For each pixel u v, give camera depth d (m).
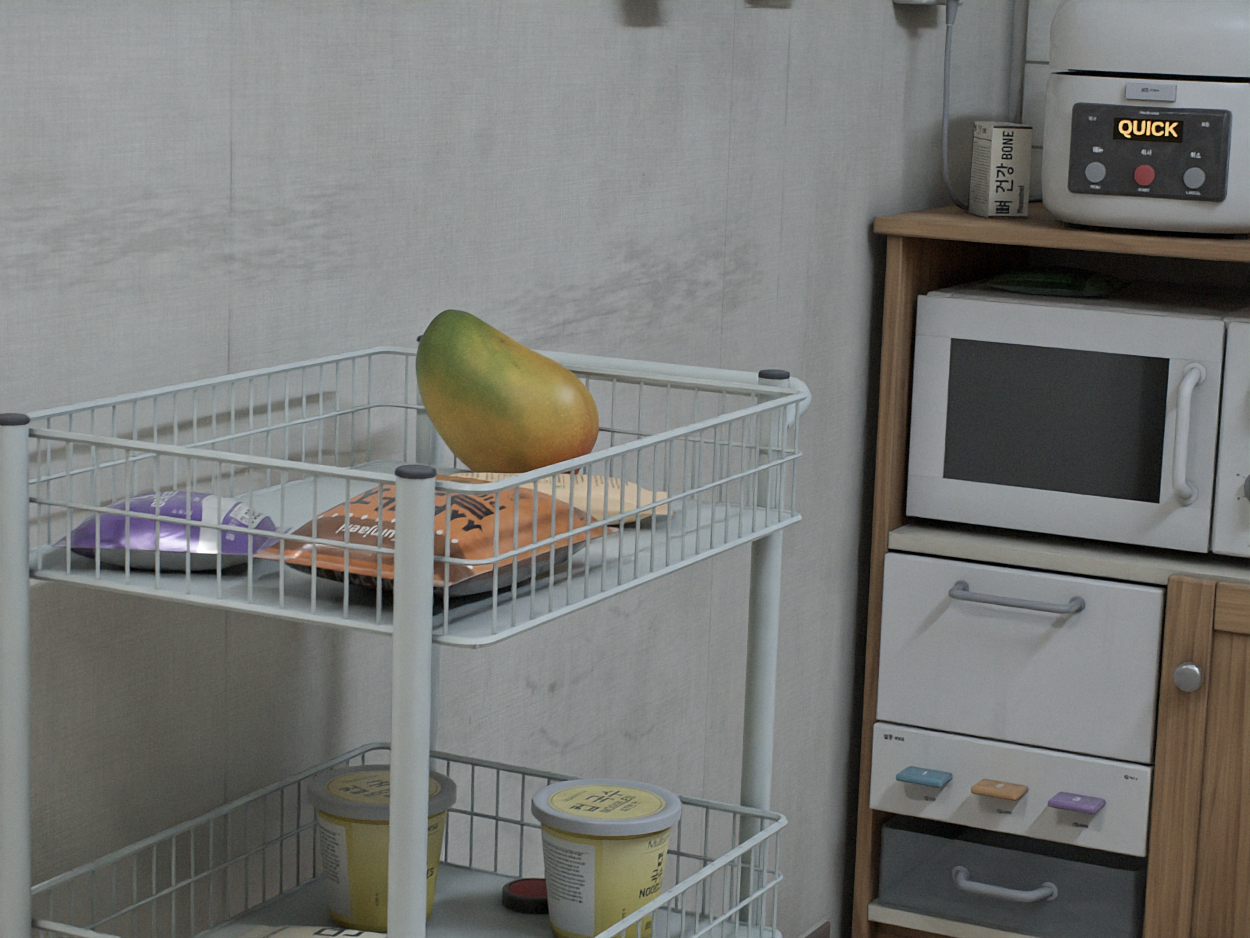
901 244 2.842
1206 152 2.664
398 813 1.427
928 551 2.881
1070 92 2.729
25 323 1.638
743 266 2.576
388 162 1.987
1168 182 2.683
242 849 1.915
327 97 1.905
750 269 2.592
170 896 1.842
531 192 2.187
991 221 2.838
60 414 1.610
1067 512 2.837
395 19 1.974
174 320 1.773
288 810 1.963
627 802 1.824
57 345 1.668
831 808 2.945
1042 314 2.819
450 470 1.919
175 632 1.813
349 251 1.953
